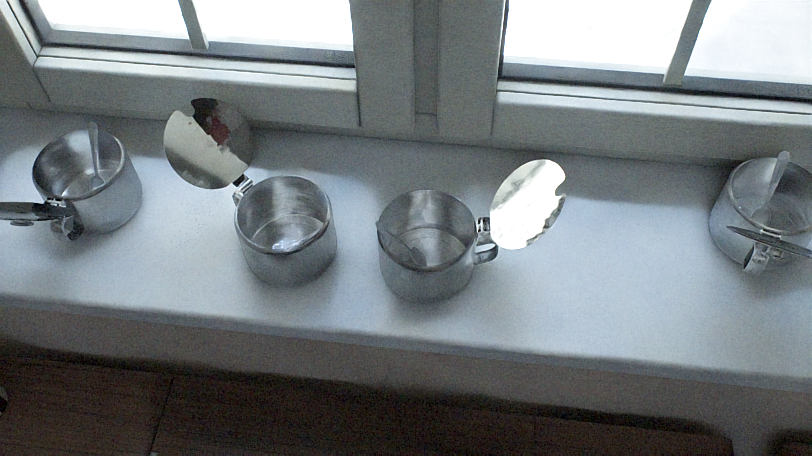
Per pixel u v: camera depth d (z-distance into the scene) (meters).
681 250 0.838
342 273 0.830
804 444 0.874
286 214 0.874
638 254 0.836
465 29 0.758
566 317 0.794
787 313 0.791
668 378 0.858
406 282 0.776
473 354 0.793
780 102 0.825
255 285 0.824
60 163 0.883
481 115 0.852
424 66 0.834
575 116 0.835
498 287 0.816
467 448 0.890
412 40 0.784
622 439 0.892
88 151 0.894
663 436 0.893
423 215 0.845
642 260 0.831
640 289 0.811
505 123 0.857
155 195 0.897
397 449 0.891
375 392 0.994
